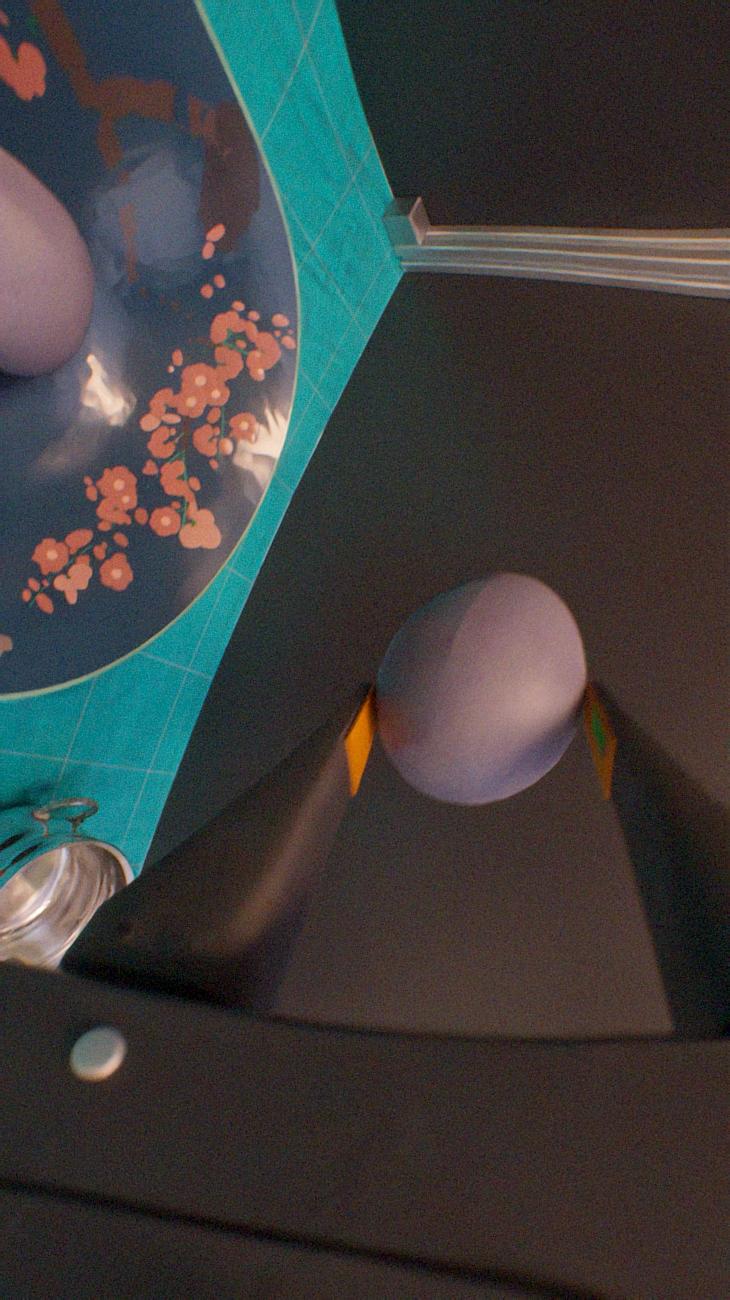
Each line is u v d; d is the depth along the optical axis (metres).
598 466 0.345
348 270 0.382
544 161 0.318
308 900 0.105
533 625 0.145
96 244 0.200
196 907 0.080
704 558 0.309
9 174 0.137
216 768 0.402
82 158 0.175
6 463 0.214
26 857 0.244
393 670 0.152
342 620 0.389
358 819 0.357
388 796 0.353
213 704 0.414
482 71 0.286
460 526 0.372
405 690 0.146
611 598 0.327
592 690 0.152
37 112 0.161
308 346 0.380
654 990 0.272
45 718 0.297
